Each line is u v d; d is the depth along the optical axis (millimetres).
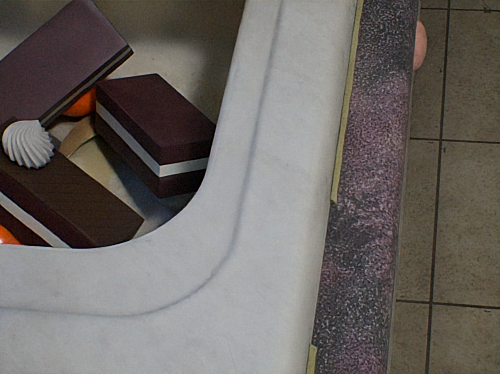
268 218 638
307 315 609
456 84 1997
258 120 693
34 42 855
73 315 607
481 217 1802
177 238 643
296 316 597
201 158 809
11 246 651
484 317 1680
